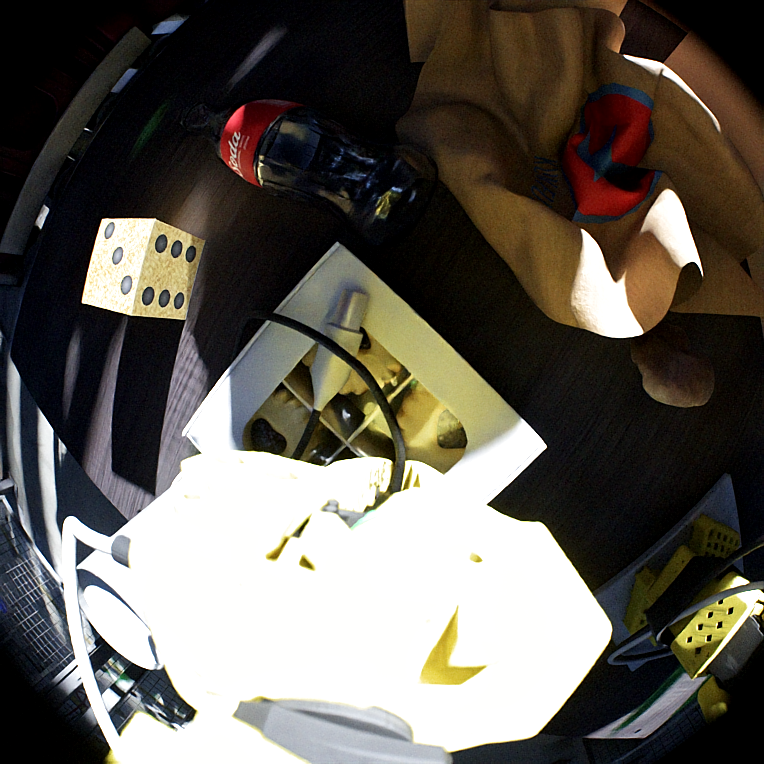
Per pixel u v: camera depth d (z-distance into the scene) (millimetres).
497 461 134
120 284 148
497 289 178
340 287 134
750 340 159
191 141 186
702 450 172
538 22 93
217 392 144
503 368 182
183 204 191
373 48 167
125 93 190
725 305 132
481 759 983
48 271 211
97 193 198
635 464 179
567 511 186
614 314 126
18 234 188
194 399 203
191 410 204
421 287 182
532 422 183
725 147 87
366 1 160
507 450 133
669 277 105
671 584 131
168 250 162
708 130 87
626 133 111
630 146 116
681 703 192
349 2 161
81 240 204
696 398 129
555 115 126
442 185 175
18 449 1069
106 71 156
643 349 151
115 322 205
